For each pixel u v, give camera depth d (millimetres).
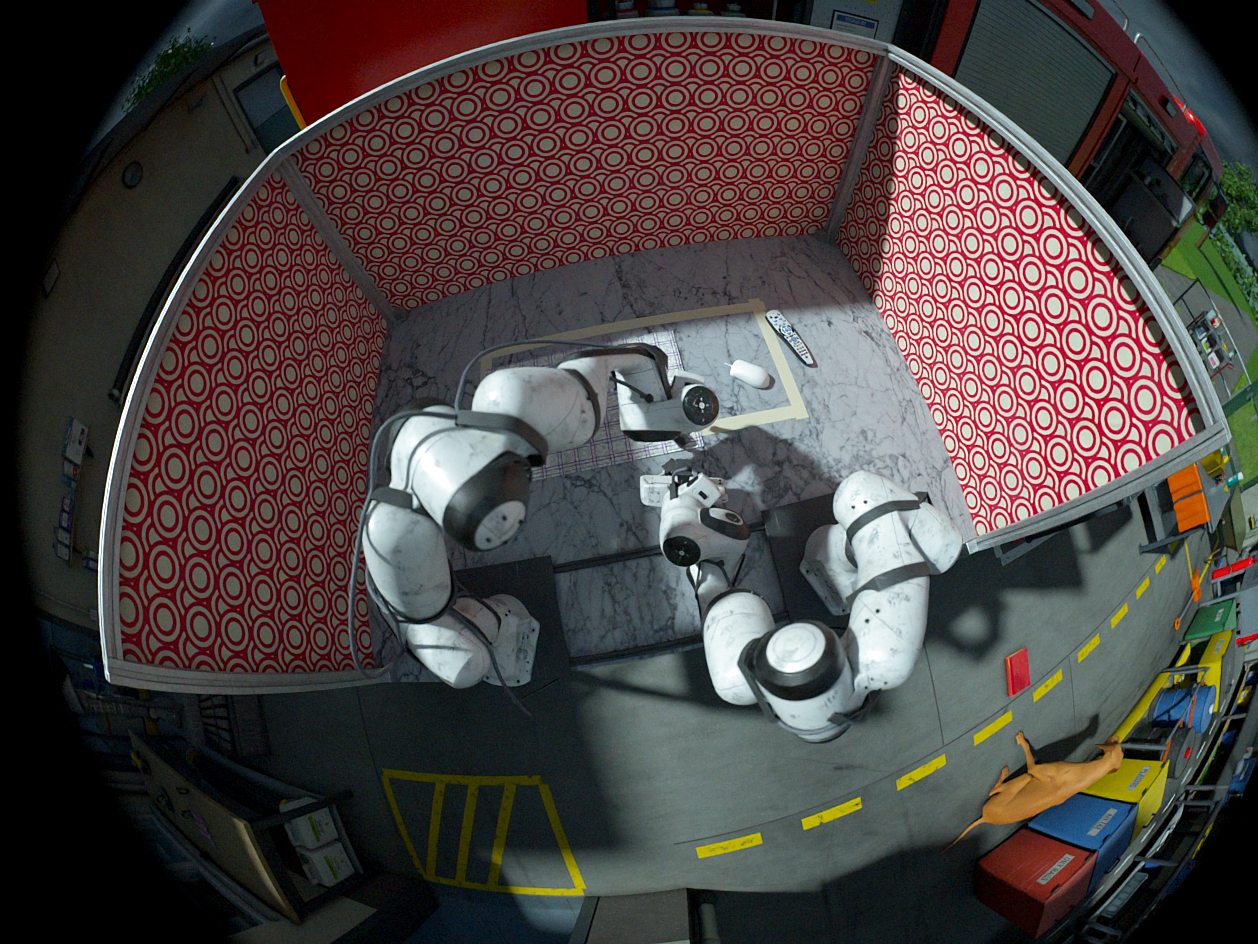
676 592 929
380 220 896
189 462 372
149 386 253
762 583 937
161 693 991
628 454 1054
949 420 1031
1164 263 4805
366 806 1186
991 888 795
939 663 1571
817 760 1428
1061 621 1584
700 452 1061
